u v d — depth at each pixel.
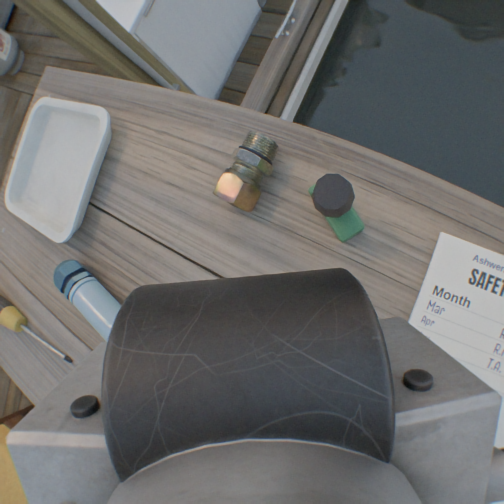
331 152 0.236
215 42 1.012
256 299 0.055
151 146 0.293
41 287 0.346
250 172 0.227
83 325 0.318
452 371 0.055
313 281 0.059
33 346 0.351
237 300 0.055
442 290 0.204
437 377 0.054
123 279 0.299
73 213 0.294
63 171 0.332
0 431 1.053
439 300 0.204
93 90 0.328
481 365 0.191
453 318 0.200
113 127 0.312
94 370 0.070
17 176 0.343
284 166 0.249
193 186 0.275
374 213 0.225
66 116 0.332
